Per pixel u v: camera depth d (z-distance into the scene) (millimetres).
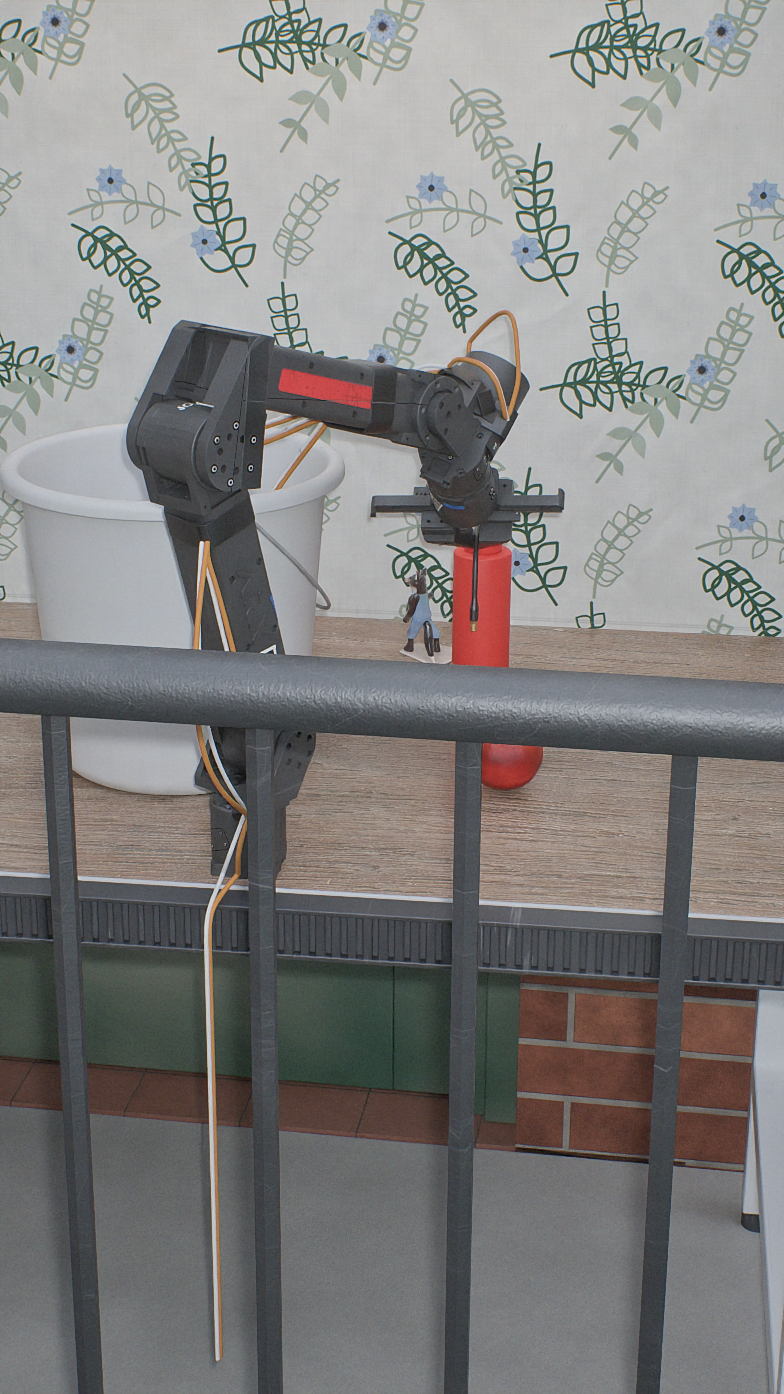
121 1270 2424
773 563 2266
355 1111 2735
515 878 1728
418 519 2298
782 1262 2074
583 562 2292
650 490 2255
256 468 1584
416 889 1707
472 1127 1234
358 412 1683
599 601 2305
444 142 2157
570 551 2289
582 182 2154
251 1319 2342
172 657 1157
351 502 2300
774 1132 2292
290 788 1708
